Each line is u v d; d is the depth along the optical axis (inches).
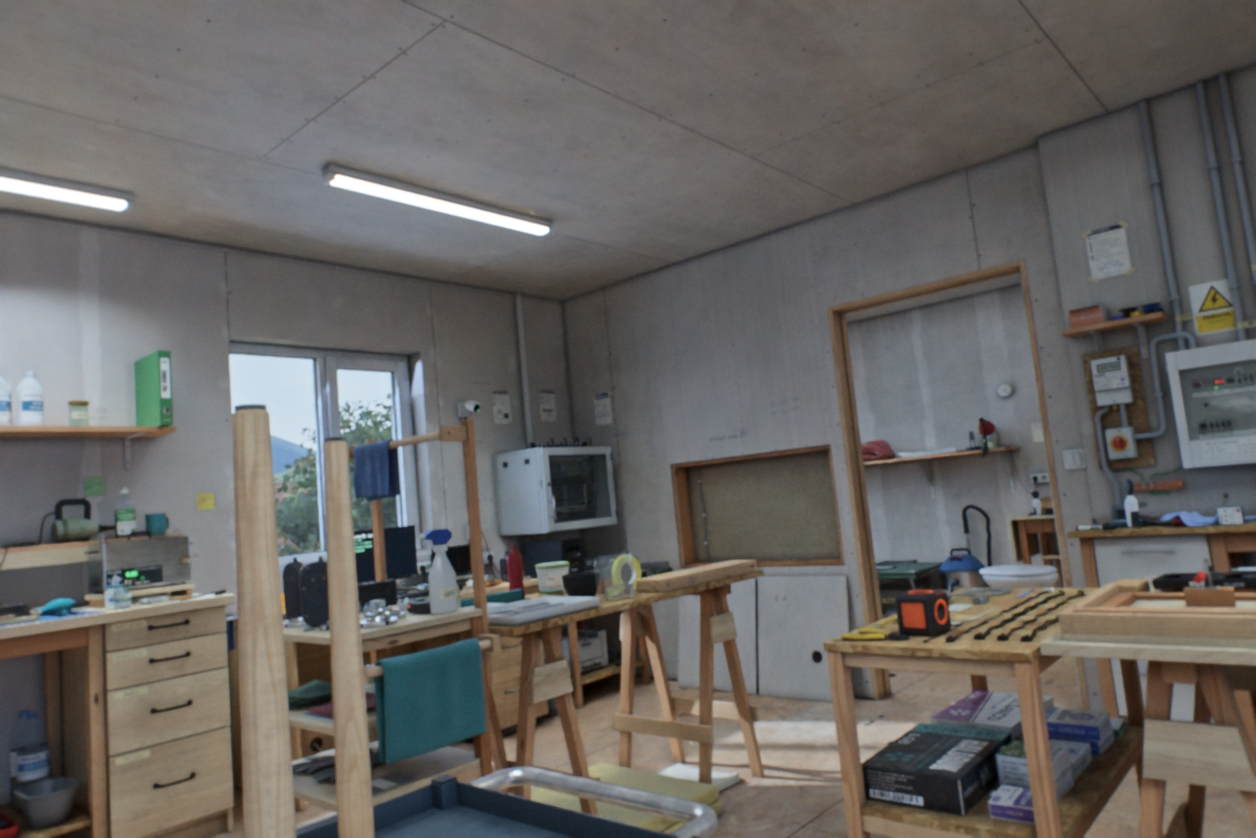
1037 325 147.70
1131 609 57.74
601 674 188.88
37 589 131.19
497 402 206.60
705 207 164.57
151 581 130.05
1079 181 140.00
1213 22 110.95
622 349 213.55
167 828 119.56
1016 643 63.51
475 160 132.77
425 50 100.27
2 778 124.77
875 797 69.78
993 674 62.09
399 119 116.89
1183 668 54.98
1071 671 174.53
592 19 97.05
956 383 273.78
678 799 35.48
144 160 122.17
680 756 137.88
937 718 82.43
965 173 156.49
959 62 115.43
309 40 96.01
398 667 80.03
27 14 86.76
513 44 100.73
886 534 288.99
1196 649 53.23
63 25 89.12
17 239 135.62
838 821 108.82
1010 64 117.37
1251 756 54.26
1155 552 116.60
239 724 146.53
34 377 134.77
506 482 199.72
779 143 137.11
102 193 129.73
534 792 119.16
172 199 137.00
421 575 183.66
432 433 93.92
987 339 267.44
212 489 153.06
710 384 194.91
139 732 117.97
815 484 182.33
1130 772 116.30
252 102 108.61
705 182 151.31
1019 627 68.67
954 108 129.98
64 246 140.53
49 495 134.09
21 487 131.46
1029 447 258.56
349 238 163.42
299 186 136.51
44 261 138.04
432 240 169.12
